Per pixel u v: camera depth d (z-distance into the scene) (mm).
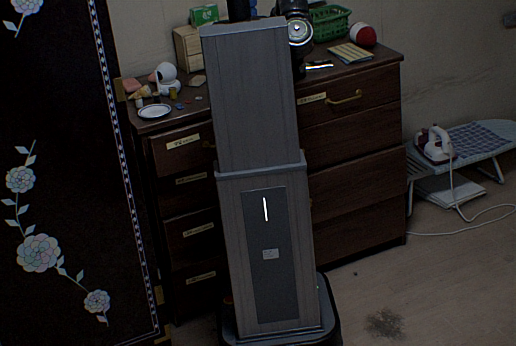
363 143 3202
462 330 3004
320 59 3181
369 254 3484
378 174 3258
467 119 4019
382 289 3265
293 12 2469
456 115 3981
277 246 2534
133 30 3158
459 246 3468
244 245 2525
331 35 3338
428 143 3693
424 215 3705
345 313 3158
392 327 3057
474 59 3898
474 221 3622
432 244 3501
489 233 3529
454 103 3948
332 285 3321
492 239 3488
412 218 3694
